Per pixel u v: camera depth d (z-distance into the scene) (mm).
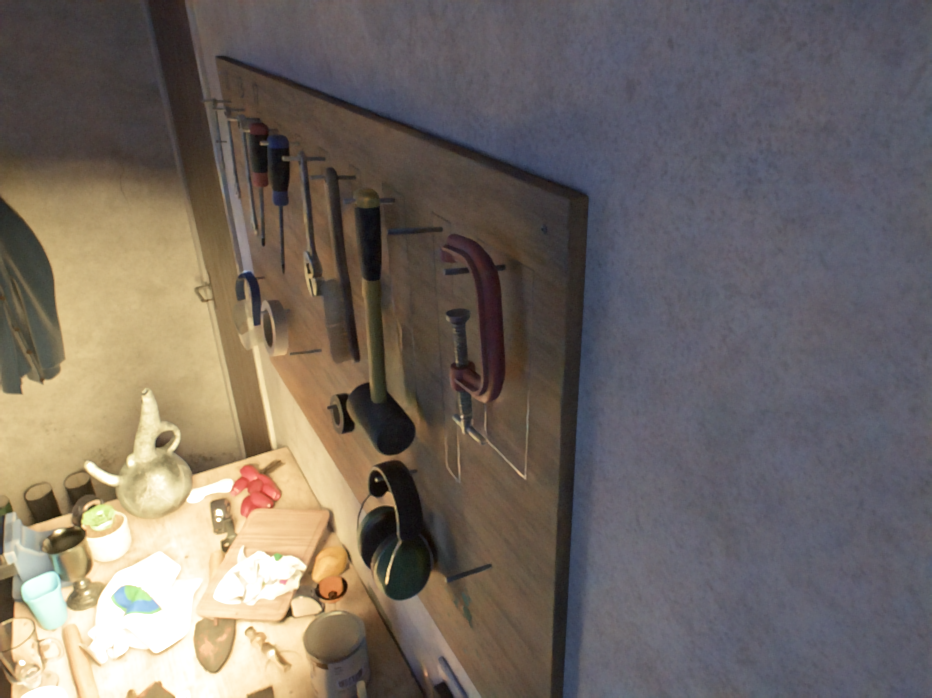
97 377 2858
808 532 399
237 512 1729
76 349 2776
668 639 549
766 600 442
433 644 1153
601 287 512
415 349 835
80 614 1459
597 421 560
